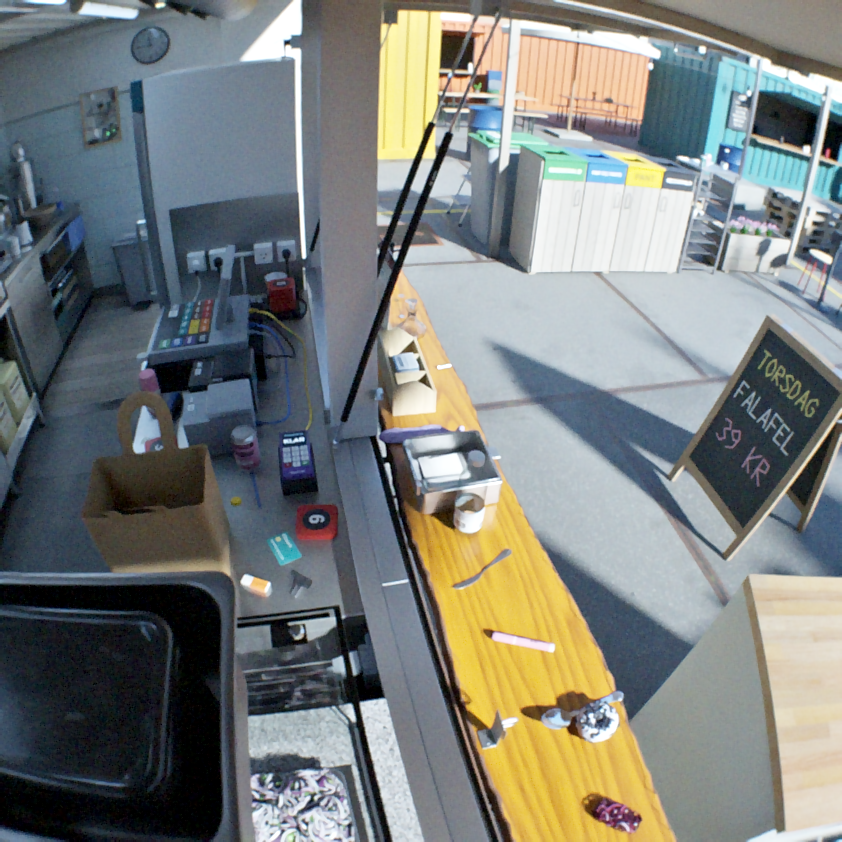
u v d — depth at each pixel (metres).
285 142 1.866
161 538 1.029
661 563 2.348
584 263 4.678
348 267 1.172
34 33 2.420
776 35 0.756
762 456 2.237
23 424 2.503
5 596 0.418
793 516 2.573
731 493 2.384
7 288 2.457
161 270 2.040
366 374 1.357
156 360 1.605
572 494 2.675
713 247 5.246
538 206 4.260
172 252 2.006
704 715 1.207
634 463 2.866
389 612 1.072
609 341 3.853
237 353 1.603
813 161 4.895
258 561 1.204
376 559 1.173
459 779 0.807
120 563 1.043
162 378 1.633
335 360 1.310
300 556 1.224
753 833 0.777
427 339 1.915
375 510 1.281
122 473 1.110
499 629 1.072
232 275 2.123
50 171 3.345
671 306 4.411
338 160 1.018
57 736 0.295
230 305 1.713
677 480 2.774
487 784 0.819
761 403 2.268
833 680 0.925
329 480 1.417
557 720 0.912
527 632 1.068
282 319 2.050
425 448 1.429
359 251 1.155
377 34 0.870
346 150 1.009
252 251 2.084
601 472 2.803
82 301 3.839
